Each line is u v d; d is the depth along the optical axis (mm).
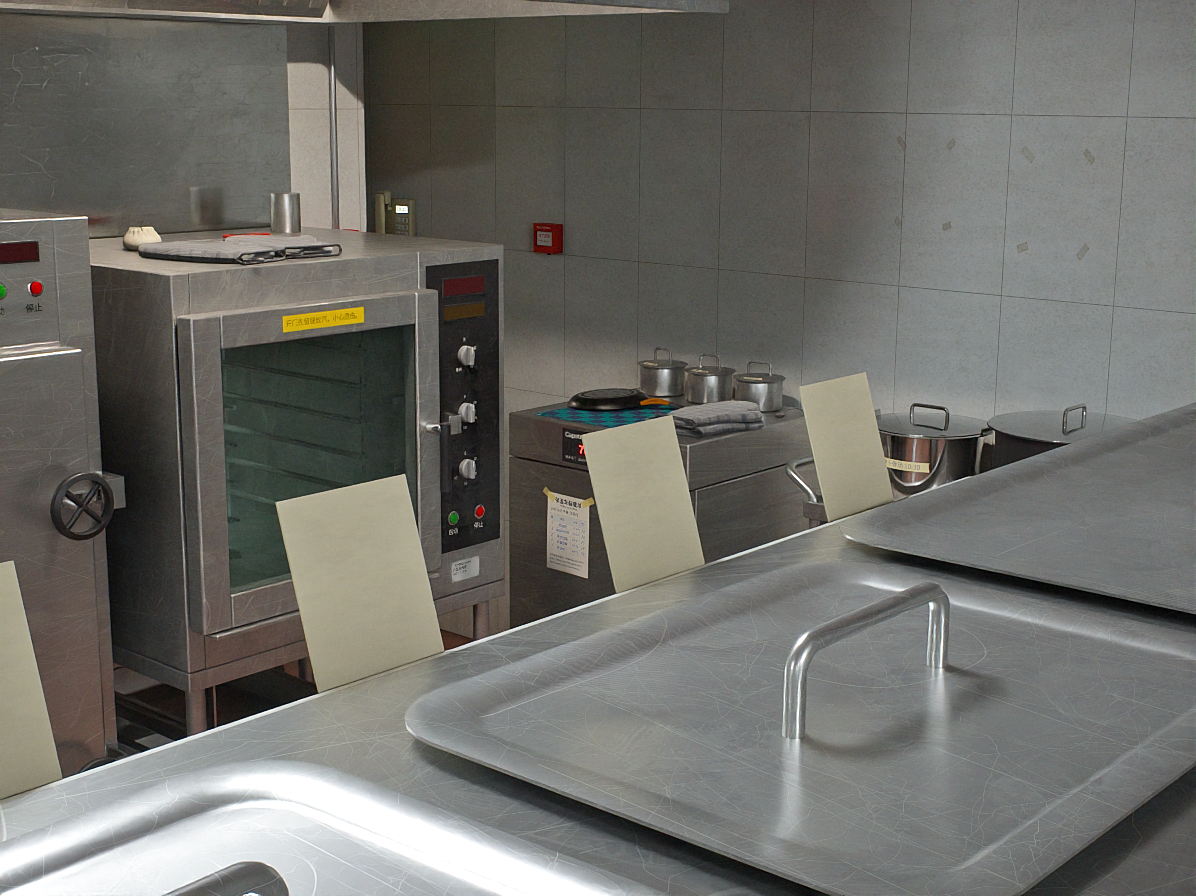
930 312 4374
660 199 4908
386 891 521
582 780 596
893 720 667
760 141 4644
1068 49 4016
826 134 4500
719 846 545
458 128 5411
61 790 605
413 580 775
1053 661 738
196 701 3219
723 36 4672
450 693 681
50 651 3030
